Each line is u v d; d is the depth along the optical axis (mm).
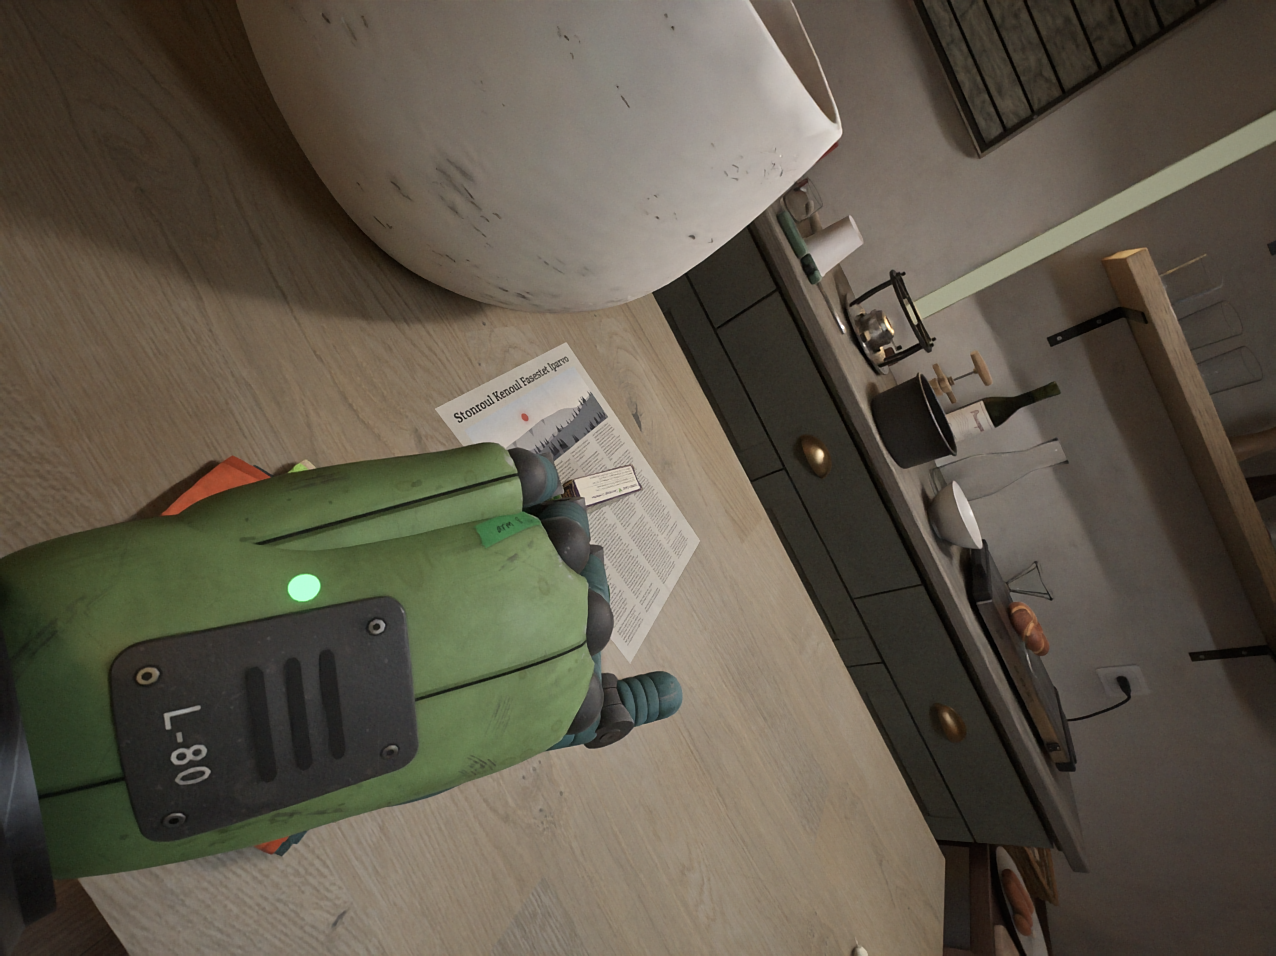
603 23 223
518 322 539
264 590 86
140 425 282
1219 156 926
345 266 410
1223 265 972
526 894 349
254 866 257
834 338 968
